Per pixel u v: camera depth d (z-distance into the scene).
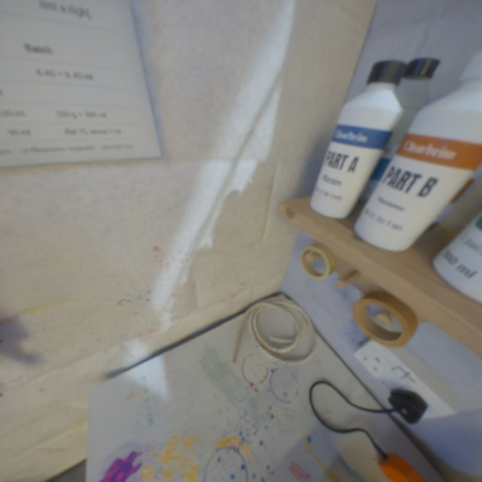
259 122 0.261
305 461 0.337
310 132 0.322
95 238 0.236
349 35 0.250
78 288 0.266
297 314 0.613
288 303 0.634
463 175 0.128
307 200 0.281
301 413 0.399
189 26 0.165
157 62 0.171
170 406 0.389
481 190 0.214
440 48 0.209
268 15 0.191
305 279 0.567
